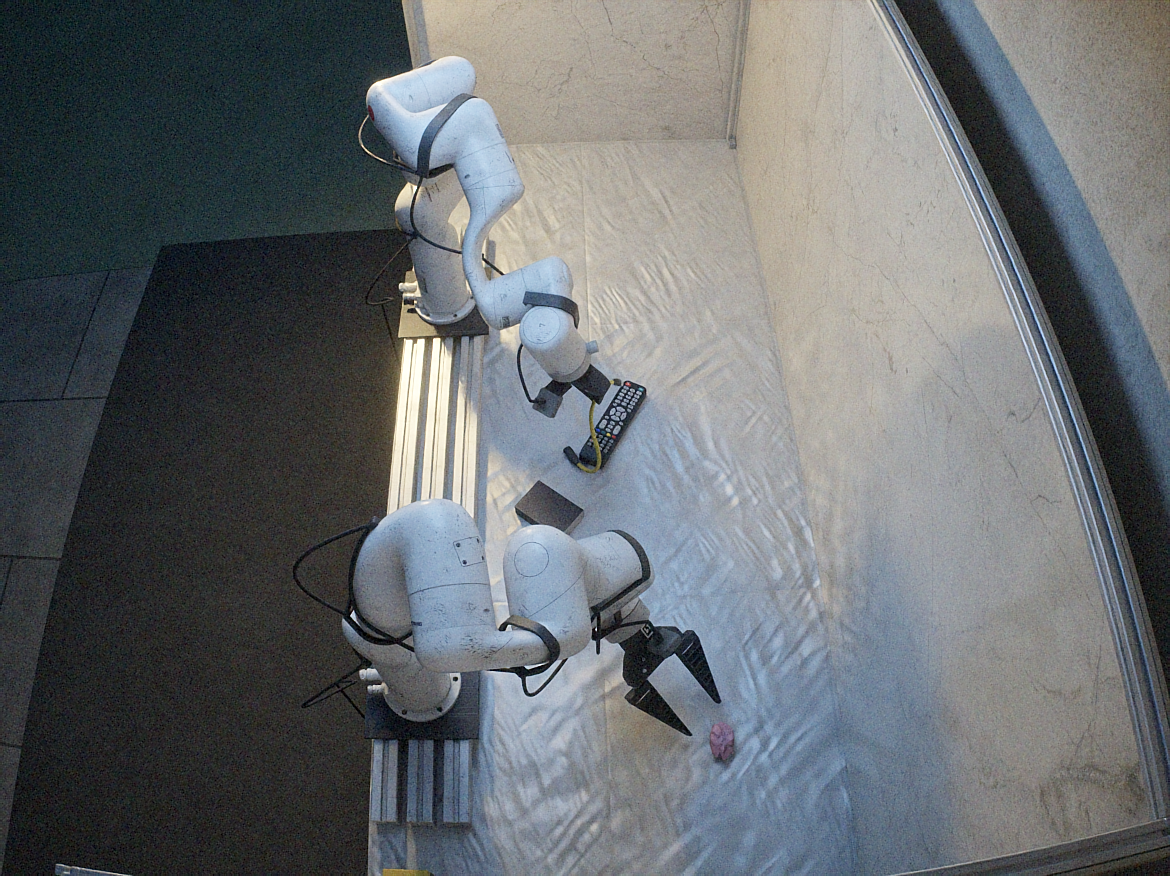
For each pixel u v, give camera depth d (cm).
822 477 150.3
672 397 174.5
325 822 204.7
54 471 261.3
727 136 214.7
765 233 187.4
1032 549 74.9
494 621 89.7
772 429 170.2
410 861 127.9
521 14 185.7
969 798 86.6
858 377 127.6
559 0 183.1
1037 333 71.0
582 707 141.8
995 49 94.2
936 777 96.7
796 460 166.4
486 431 170.8
